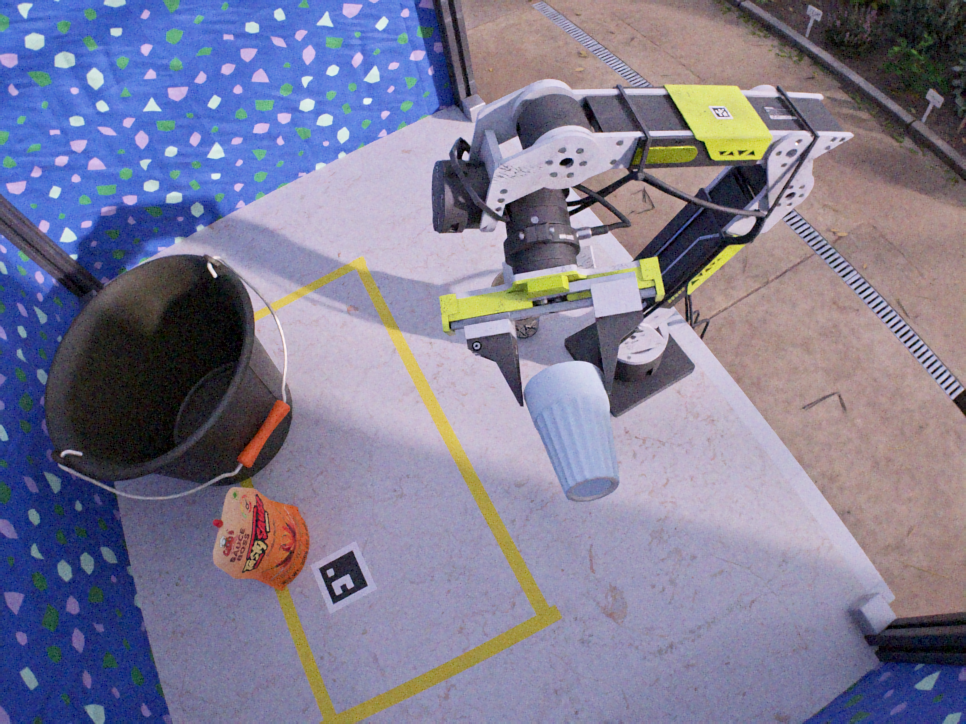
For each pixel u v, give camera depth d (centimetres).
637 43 235.7
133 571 77.3
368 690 66.1
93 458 62.5
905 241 170.1
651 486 73.5
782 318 164.1
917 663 50.4
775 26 227.4
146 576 76.8
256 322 95.8
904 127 193.4
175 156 94.1
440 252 97.1
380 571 73.3
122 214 97.1
